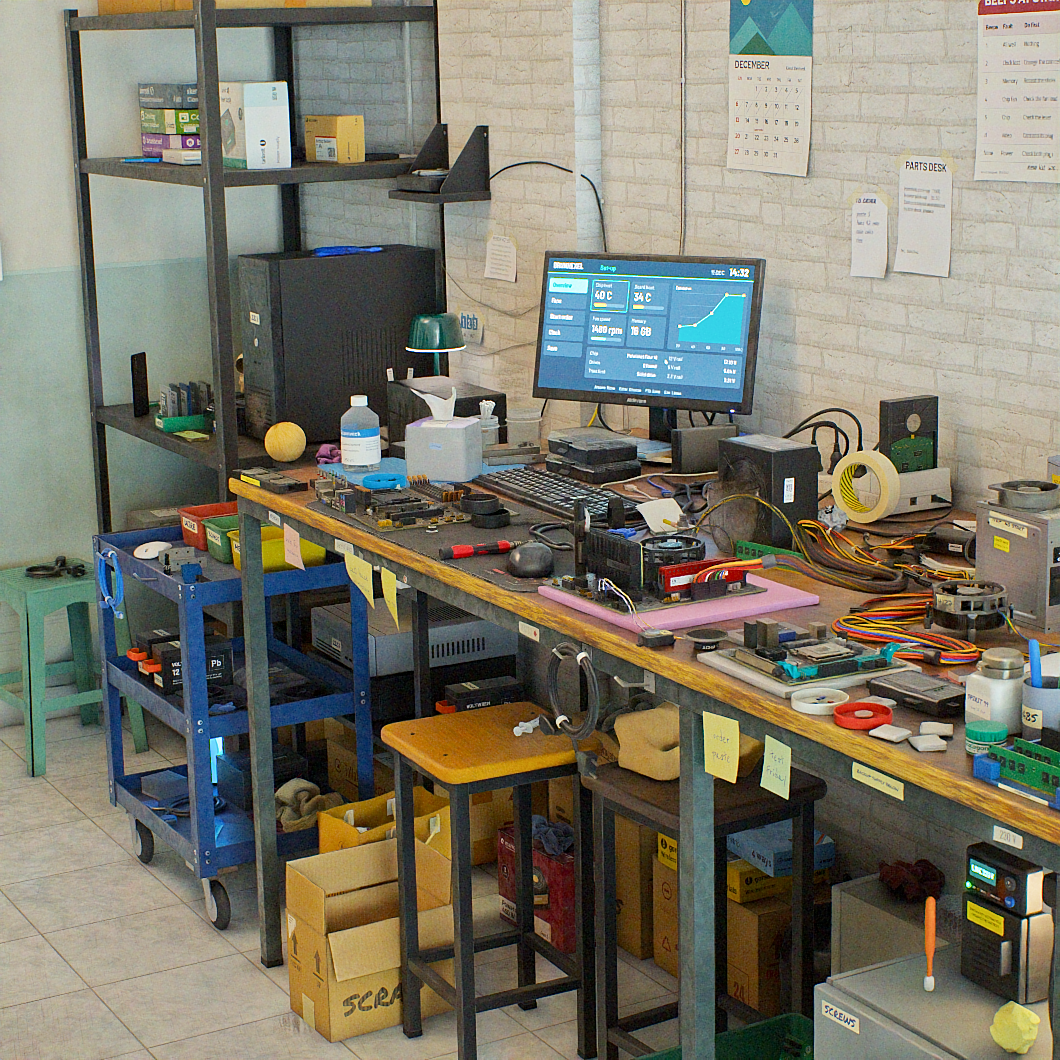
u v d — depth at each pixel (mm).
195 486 5878
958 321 3574
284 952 4262
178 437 5143
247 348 5040
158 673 4541
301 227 5802
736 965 3907
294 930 3944
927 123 3579
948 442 3634
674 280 4033
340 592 5103
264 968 4191
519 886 3935
